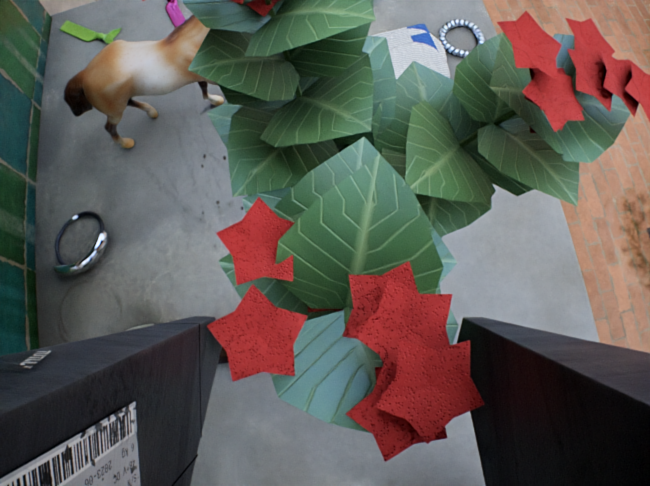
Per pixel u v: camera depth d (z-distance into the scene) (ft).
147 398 0.228
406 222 0.385
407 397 0.297
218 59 0.492
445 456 1.299
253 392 1.365
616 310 4.215
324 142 0.623
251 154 0.595
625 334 4.146
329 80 0.573
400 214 0.384
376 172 0.381
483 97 0.526
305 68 0.516
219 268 1.472
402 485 1.280
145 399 0.226
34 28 1.634
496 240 1.476
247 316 0.344
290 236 0.383
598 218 4.478
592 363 0.189
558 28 5.145
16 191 1.430
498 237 1.479
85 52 1.730
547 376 0.206
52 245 1.506
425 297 0.322
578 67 0.415
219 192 1.542
